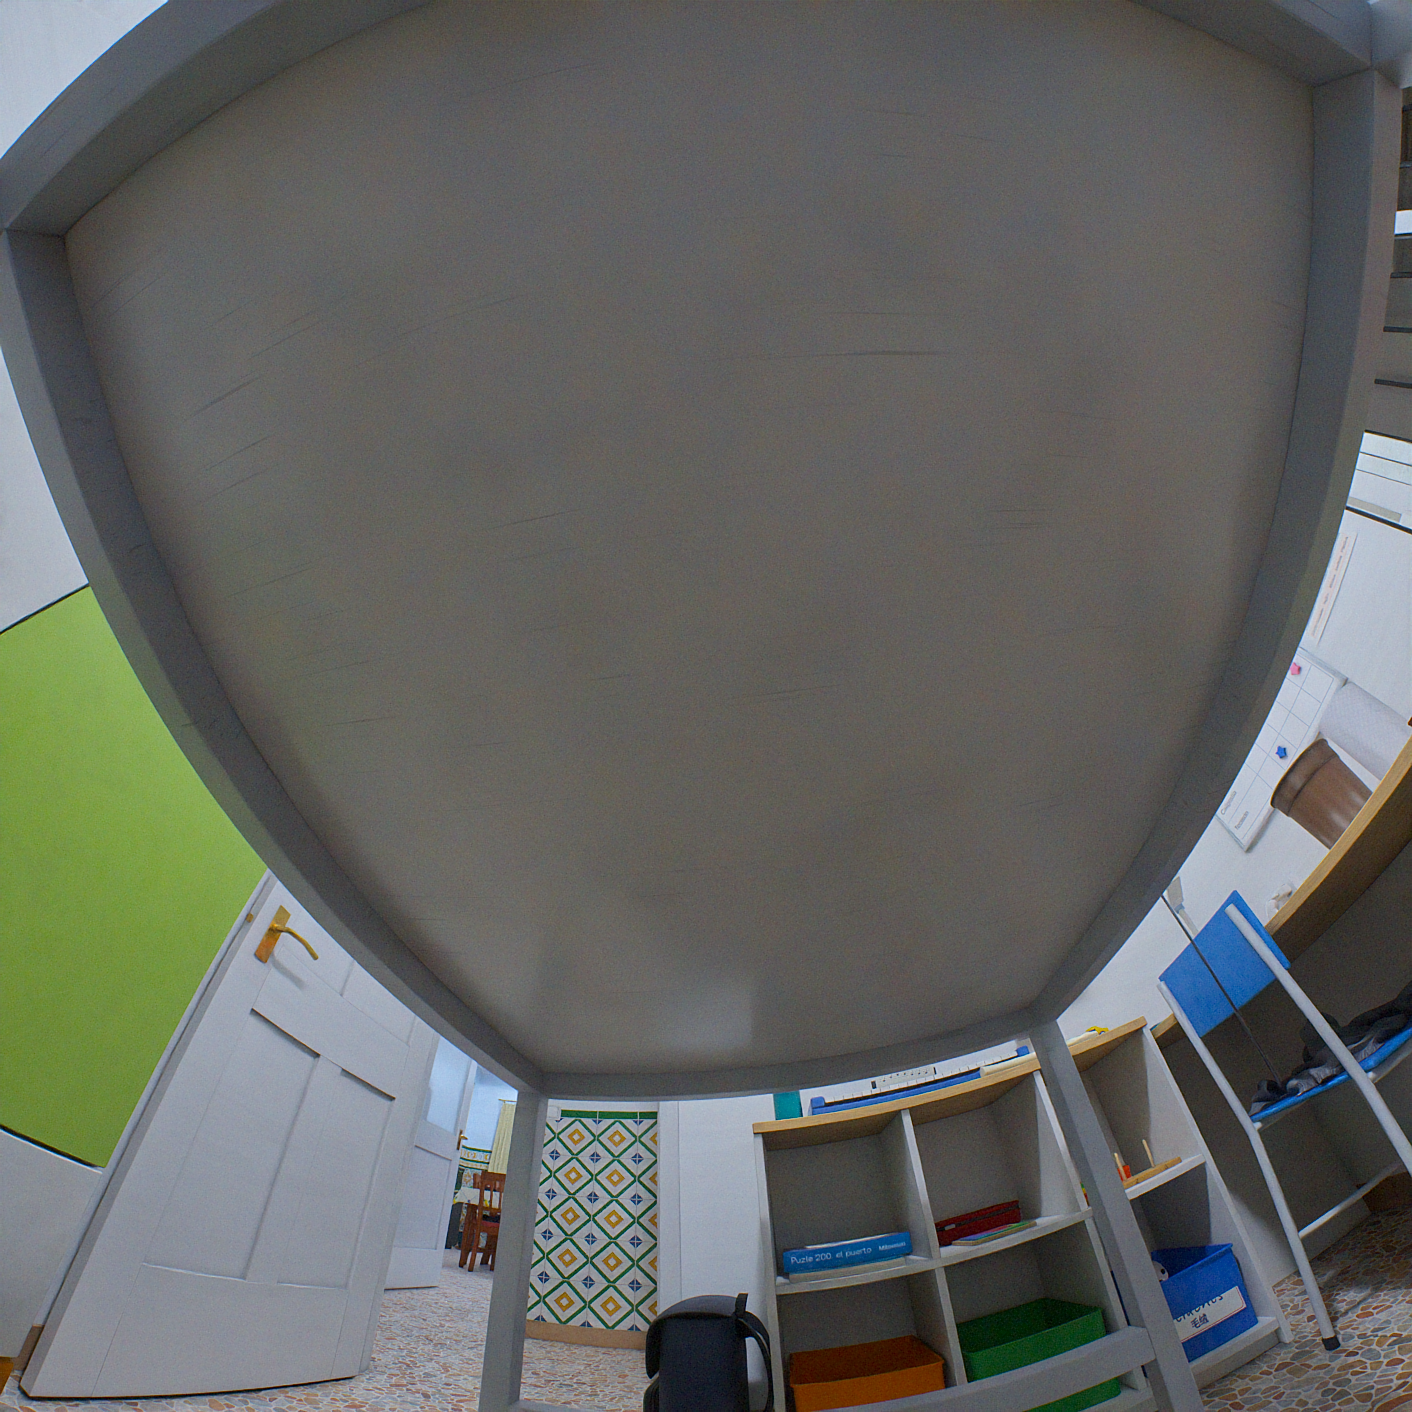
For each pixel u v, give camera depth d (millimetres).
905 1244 605
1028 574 304
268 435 237
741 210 194
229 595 291
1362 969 509
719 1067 764
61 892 257
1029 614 320
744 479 274
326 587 295
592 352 235
